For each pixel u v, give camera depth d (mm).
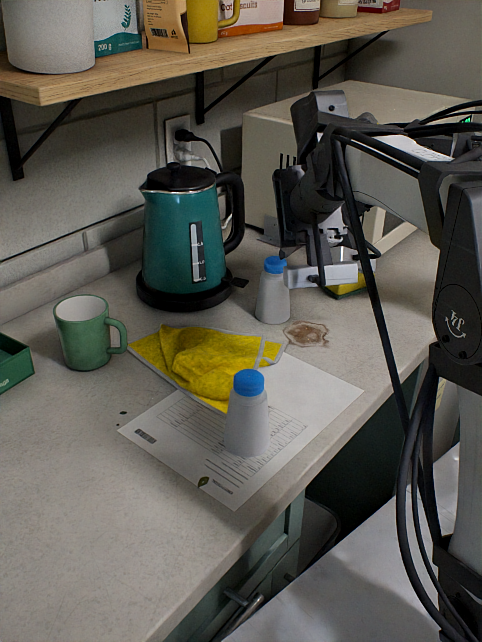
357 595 658
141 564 660
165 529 698
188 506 726
